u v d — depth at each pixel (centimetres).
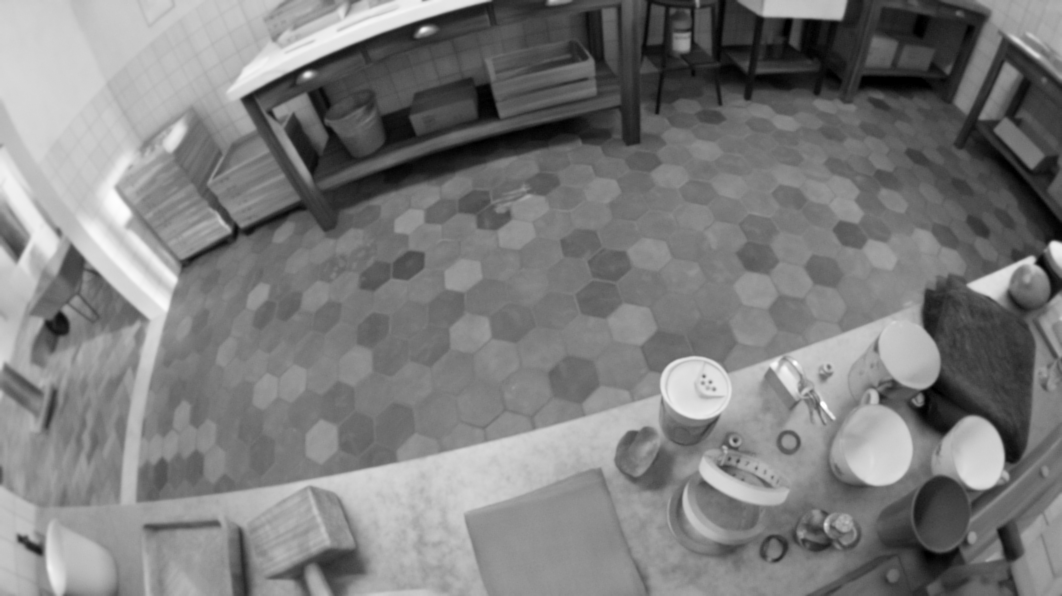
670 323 151.2
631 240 171.9
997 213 181.1
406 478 43.0
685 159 198.4
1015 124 181.3
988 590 21.2
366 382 142.1
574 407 136.1
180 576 32.0
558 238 173.9
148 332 158.6
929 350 39.7
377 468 43.5
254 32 139.3
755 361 142.2
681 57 193.3
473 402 137.7
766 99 229.9
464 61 206.9
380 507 41.1
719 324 150.3
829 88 241.5
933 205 182.4
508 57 192.7
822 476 41.7
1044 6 128.9
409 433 131.9
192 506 38.4
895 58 225.4
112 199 119.4
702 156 199.6
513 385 140.7
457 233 178.3
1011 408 39.7
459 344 149.5
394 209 189.7
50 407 124.6
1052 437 36.6
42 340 137.8
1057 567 23.5
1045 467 31.6
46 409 114.9
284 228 190.6
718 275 161.5
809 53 244.5
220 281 174.2
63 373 141.9
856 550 37.0
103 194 111.3
